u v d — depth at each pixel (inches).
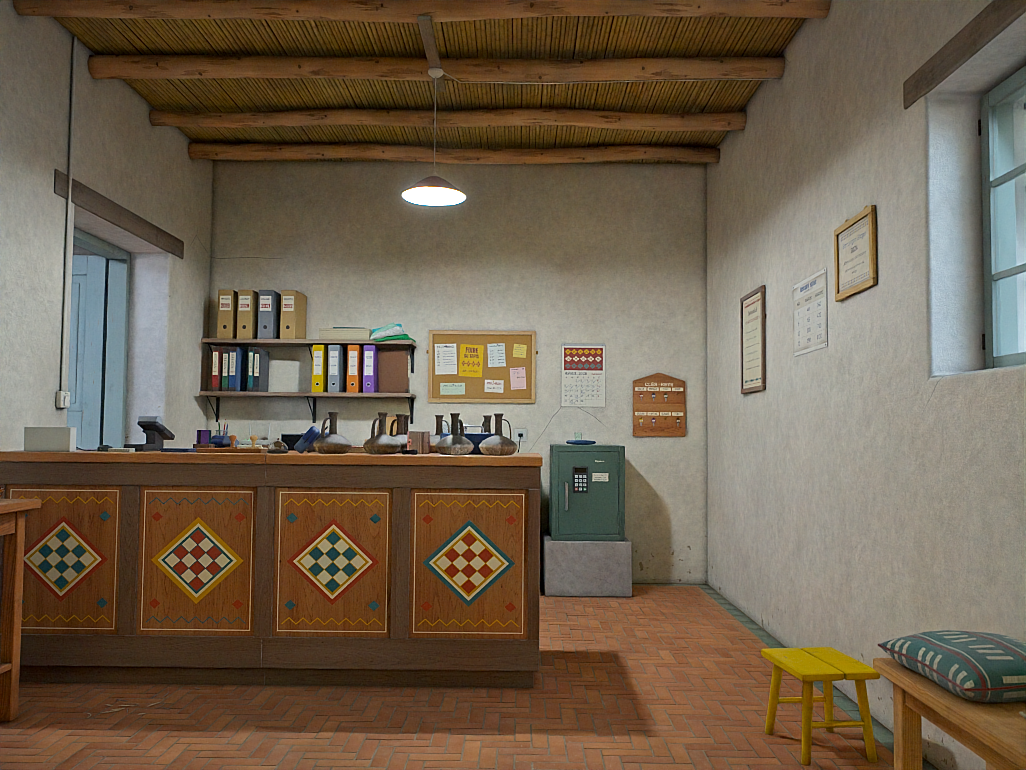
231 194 224.68
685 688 127.86
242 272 223.54
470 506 127.42
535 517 126.70
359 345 216.92
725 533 199.59
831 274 132.70
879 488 114.21
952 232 101.51
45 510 127.97
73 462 127.68
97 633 126.98
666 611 183.54
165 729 108.37
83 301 196.86
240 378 216.63
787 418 153.96
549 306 222.37
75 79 155.35
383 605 126.80
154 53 161.48
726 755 101.24
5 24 134.28
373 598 126.87
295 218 224.16
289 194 224.55
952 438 95.06
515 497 127.43
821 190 137.38
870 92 118.31
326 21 148.19
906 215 106.86
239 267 223.61
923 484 101.79
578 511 201.25
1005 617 84.38
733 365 193.33
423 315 222.58
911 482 104.91
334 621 126.75
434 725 110.79
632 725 111.40
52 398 148.62
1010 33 86.50
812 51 142.34
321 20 139.05
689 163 223.45
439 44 156.81
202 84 175.60
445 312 222.59
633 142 209.33
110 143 168.73
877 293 115.32
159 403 195.86
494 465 126.56
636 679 132.46
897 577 108.57
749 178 181.08
